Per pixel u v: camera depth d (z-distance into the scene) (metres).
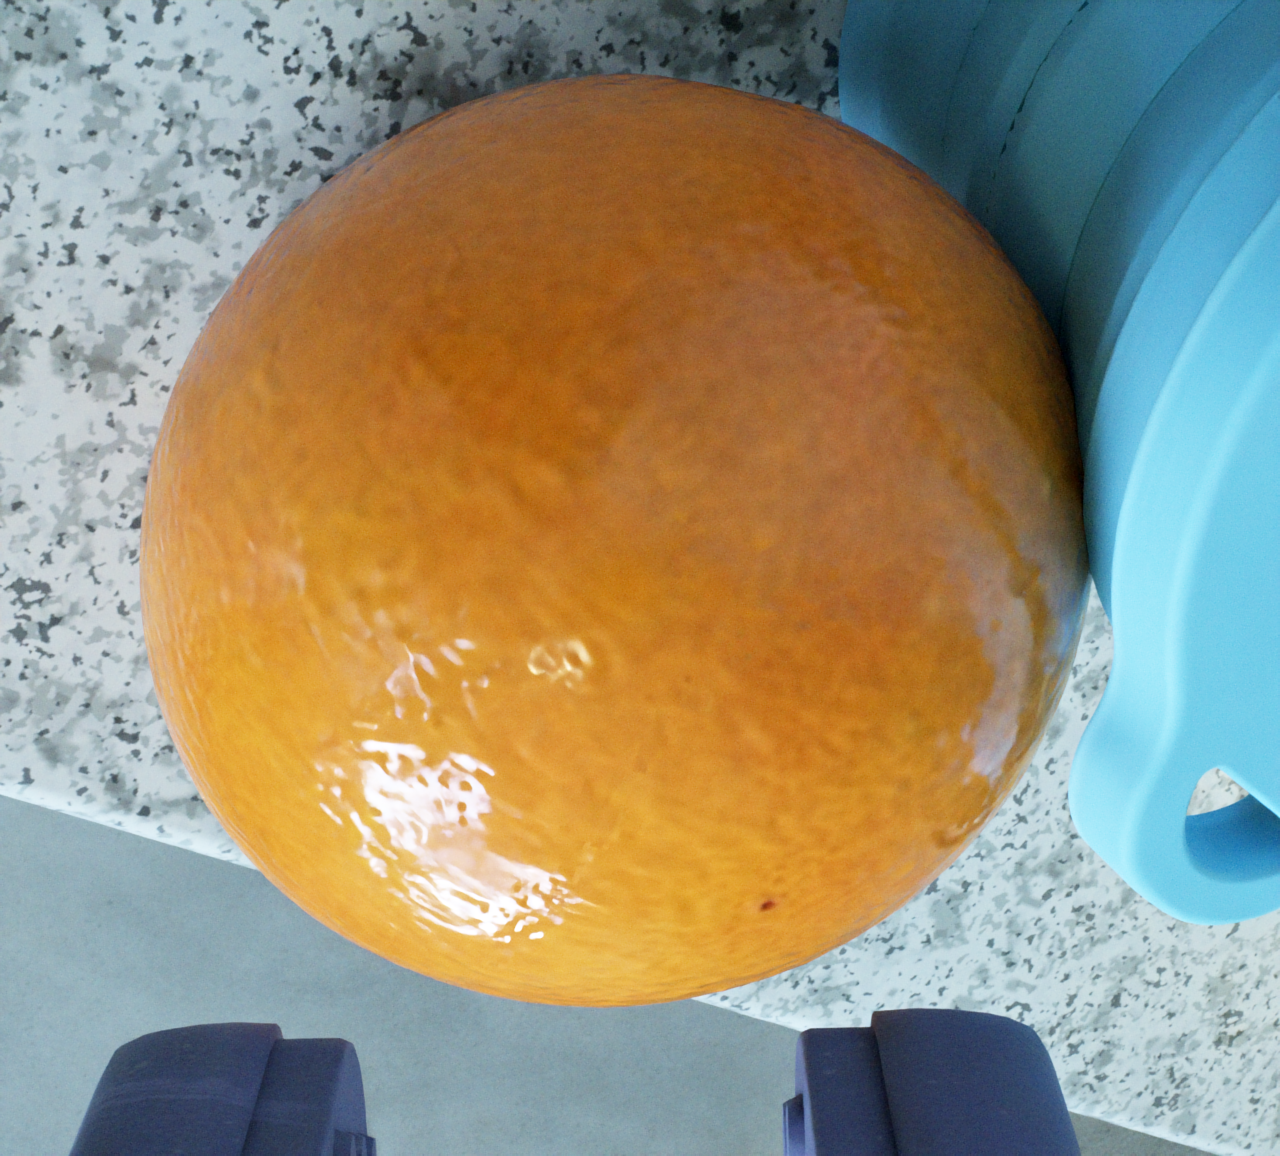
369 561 0.221
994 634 0.229
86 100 0.251
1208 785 0.381
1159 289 0.226
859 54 0.279
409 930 0.236
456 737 0.221
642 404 0.217
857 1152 0.124
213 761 0.239
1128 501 0.225
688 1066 1.873
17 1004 1.579
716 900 0.230
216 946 1.620
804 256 0.225
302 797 0.231
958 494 0.225
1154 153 0.236
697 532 0.217
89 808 0.298
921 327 0.227
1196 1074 0.421
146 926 1.588
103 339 0.266
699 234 0.224
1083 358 0.240
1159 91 0.241
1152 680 0.232
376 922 0.238
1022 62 0.254
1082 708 0.360
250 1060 0.132
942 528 0.224
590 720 0.219
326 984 1.678
